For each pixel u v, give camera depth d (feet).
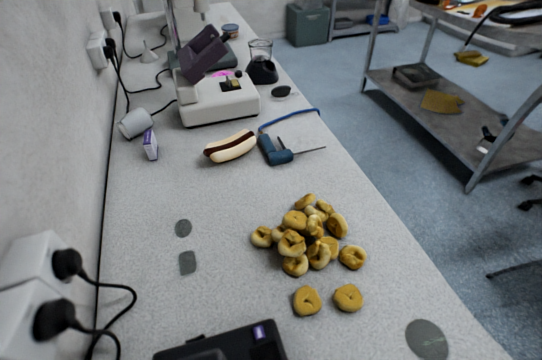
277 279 1.803
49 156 1.631
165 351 1.388
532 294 4.656
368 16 12.324
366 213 2.137
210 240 2.010
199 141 2.783
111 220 2.153
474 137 6.396
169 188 2.364
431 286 1.737
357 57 10.865
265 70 3.423
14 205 1.257
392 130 7.704
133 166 2.560
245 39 4.530
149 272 1.857
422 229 5.534
